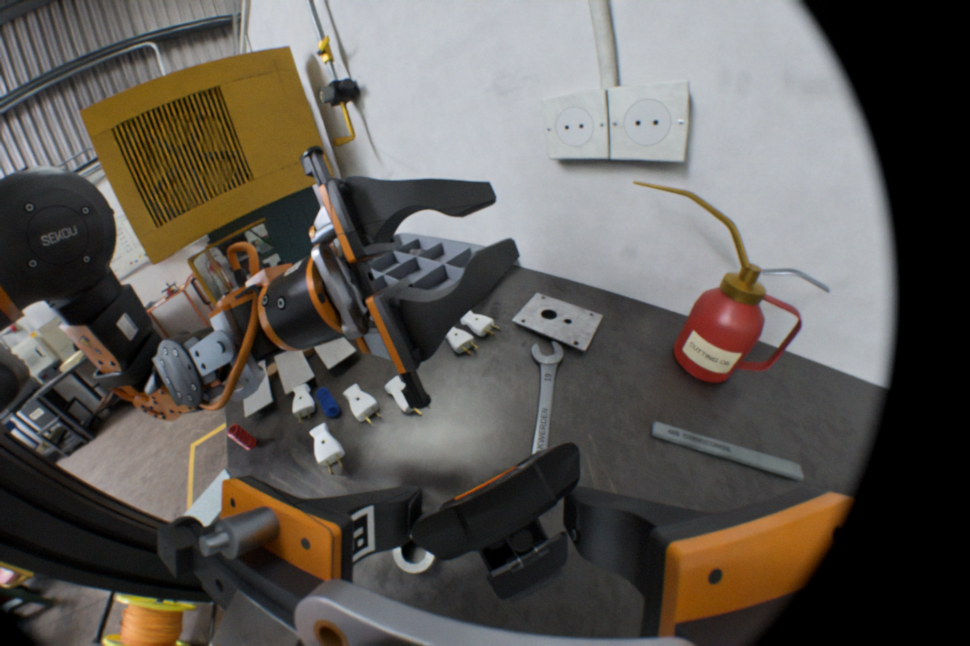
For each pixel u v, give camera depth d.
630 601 0.055
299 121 0.636
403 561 0.114
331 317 0.122
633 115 0.152
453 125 0.387
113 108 0.313
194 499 0.849
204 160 0.519
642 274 0.248
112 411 1.696
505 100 0.285
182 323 2.273
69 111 0.948
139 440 1.270
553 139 0.242
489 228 0.462
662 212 0.193
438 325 0.117
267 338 0.161
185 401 0.159
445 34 0.275
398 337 0.114
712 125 0.105
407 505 0.076
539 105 0.251
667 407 0.144
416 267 0.545
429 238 0.600
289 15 0.512
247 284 0.154
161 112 0.410
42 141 0.864
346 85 0.470
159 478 0.963
